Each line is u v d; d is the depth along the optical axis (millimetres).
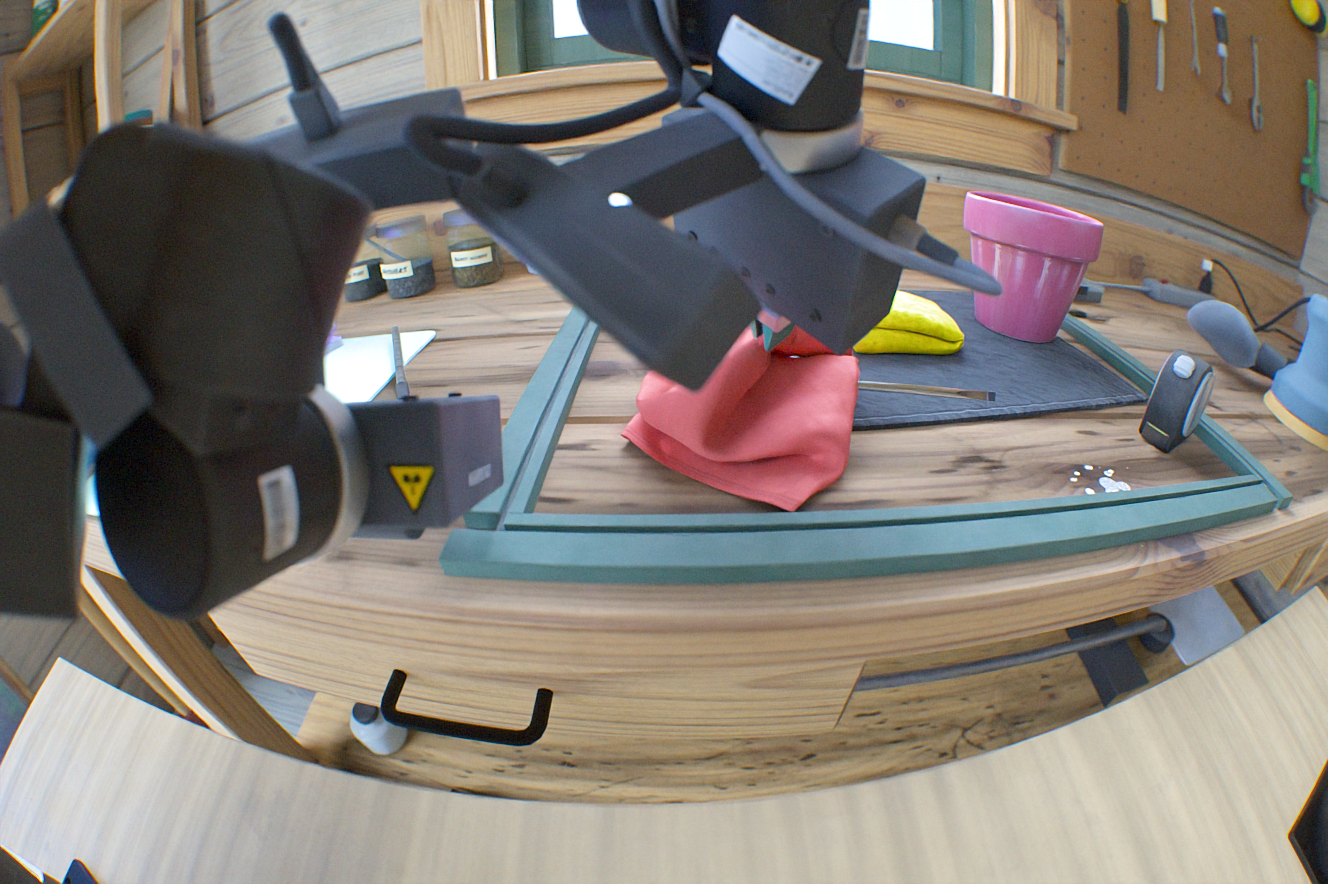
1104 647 742
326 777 157
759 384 300
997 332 430
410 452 149
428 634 207
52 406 51
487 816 154
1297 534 176
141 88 514
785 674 254
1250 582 775
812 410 274
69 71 404
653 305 116
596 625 196
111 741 134
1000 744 677
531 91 598
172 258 64
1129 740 143
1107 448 272
